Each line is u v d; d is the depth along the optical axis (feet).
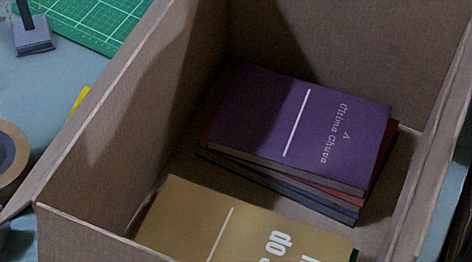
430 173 1.825
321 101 3.014
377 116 2.985
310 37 3.040
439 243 2.911
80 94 2.987
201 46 2.931
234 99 2.997
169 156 3.058
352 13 2.853
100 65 3.337
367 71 3.053
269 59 3.240
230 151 2.901
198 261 2.650
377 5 2.775
